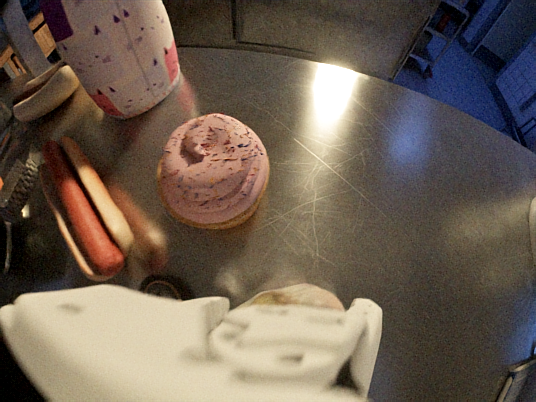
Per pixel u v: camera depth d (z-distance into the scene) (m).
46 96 0.096
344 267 0.122
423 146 0.175
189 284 0.102
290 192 0.137
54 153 0.076
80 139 0.120
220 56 0.183
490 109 1.937
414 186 0.155
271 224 0.127
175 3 0.923
